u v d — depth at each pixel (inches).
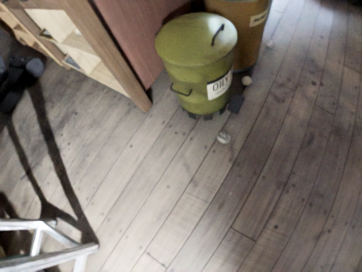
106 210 35.13
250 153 34.39
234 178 33.21
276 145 33.91
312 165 30.90
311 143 32.50
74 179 39.24
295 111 35.68
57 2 16.58
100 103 46.31
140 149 39.02
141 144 39.43
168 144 38.30
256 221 29.45
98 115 44.89
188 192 33.82
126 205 34.89
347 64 37.32
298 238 26.58
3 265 13.50
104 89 47.98
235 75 41.79
